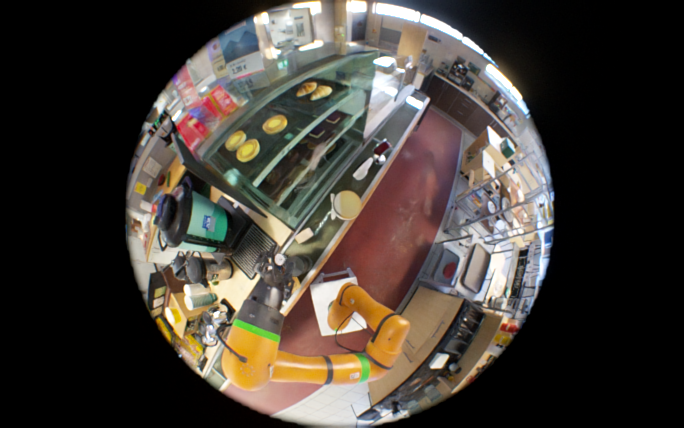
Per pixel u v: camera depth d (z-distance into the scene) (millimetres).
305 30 1334
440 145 2191
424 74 1601
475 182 1877
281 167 709
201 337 421
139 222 767
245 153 457
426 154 2108
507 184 1086
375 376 270
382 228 1766
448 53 1305
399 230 1758
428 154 2110
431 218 1800
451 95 1938
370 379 262
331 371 249
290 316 1454
